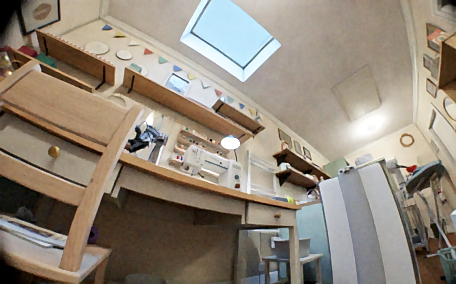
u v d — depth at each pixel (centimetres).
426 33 81.4
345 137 308.2
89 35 100.9
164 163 111.3
